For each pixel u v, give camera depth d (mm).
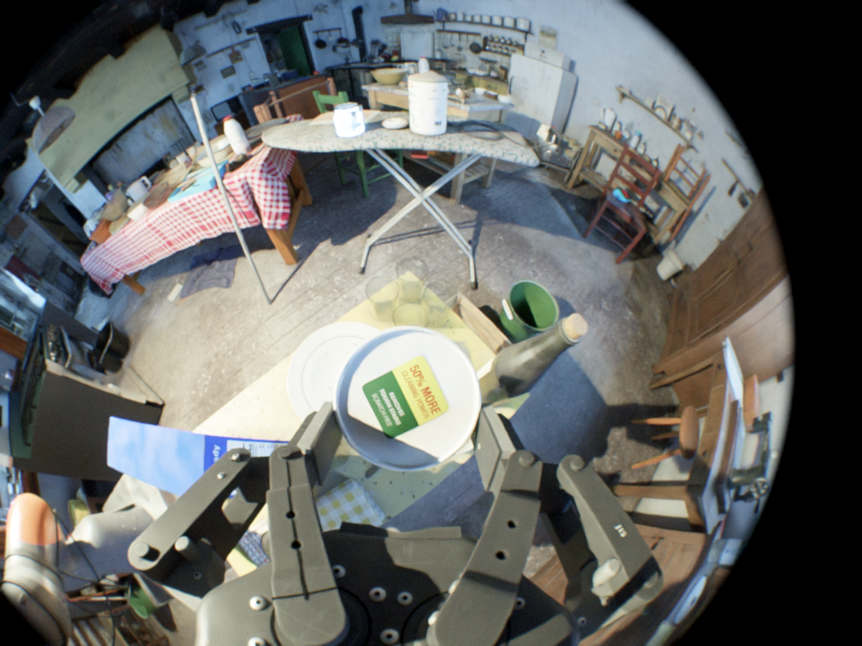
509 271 1367
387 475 441
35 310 1439
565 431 971
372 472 444
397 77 1104
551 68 745
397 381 107
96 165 1789
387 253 1528
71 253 2191
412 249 1516
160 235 1101
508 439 77
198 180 923
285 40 2078
